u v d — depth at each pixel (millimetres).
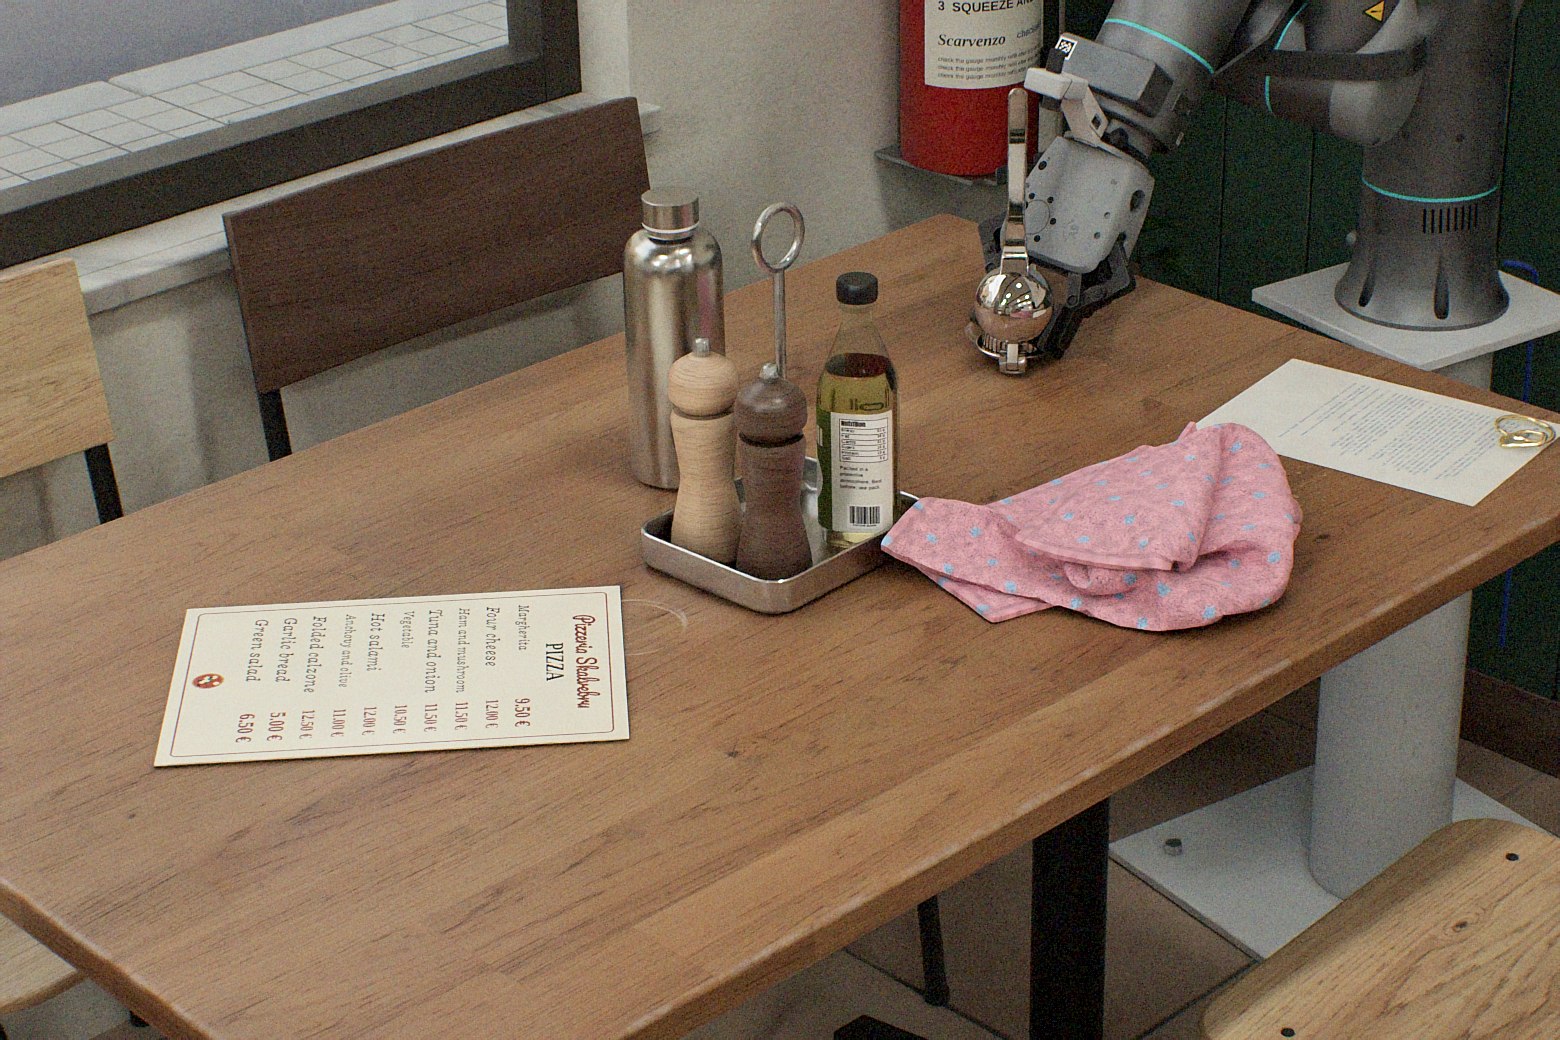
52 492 2691
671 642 2032
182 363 2748
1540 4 2991
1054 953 2566
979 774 1870
